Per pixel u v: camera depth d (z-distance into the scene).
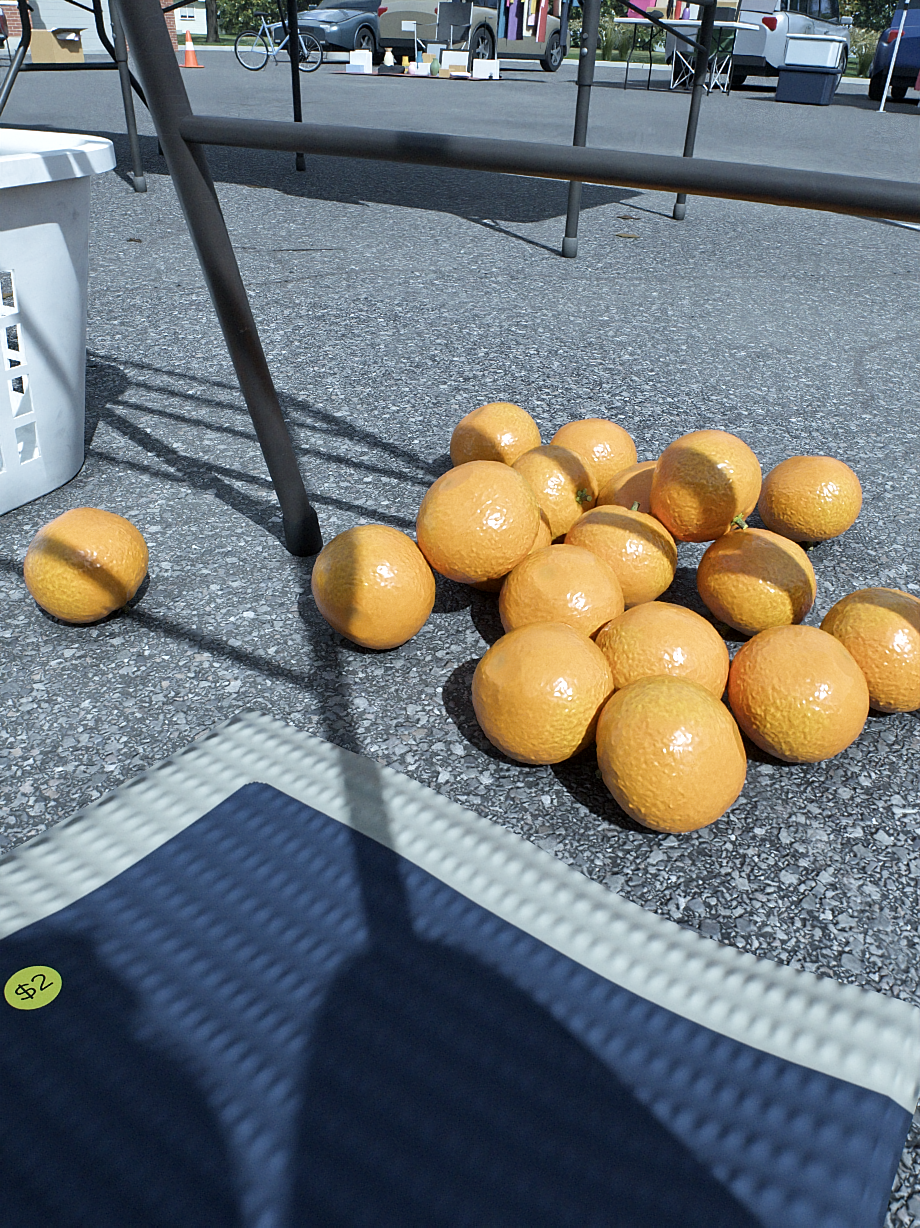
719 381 1.063
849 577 0.674
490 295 1.377
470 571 0.530
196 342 1.114
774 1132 0.296
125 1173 0.268
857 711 0.457
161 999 0.328
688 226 2.023
